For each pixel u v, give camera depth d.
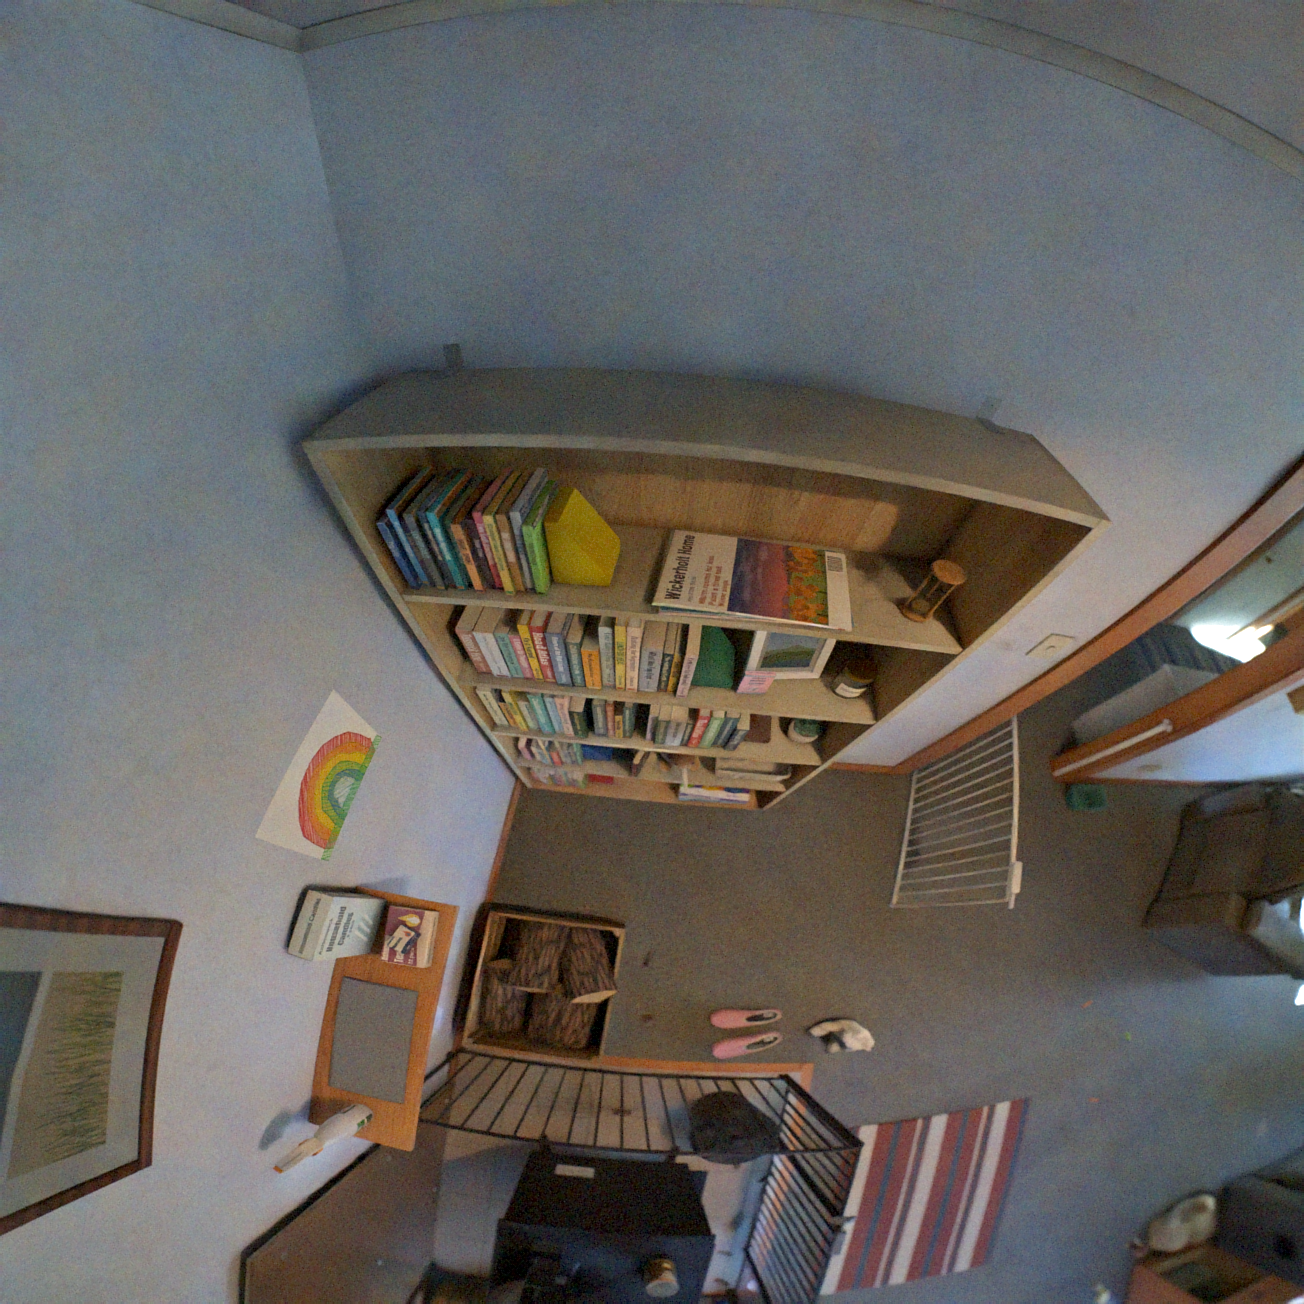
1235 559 0.659
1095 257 0.290
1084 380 0.468
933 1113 1.204
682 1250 0.543
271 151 0.190
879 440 0.487
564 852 1.877
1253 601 2.376
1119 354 0.409
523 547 0.668
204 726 0.469
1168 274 0.267
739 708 1.044
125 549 0.328
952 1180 0.967
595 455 0.730
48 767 0.273
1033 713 2.336
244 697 0.532
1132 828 1.939
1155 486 0.596
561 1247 0.536
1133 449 0.546
